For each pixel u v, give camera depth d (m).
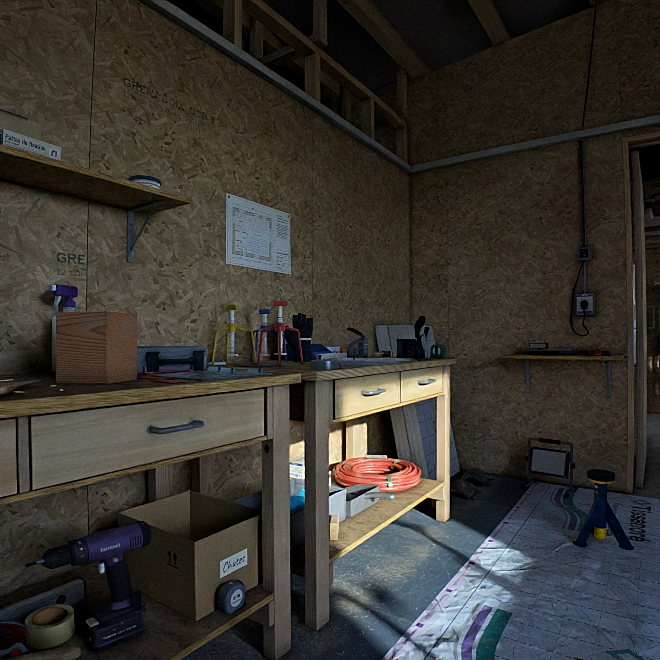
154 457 0.970
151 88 1.658
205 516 1.489
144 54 1.632
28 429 0.770
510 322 3.026
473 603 1.554
